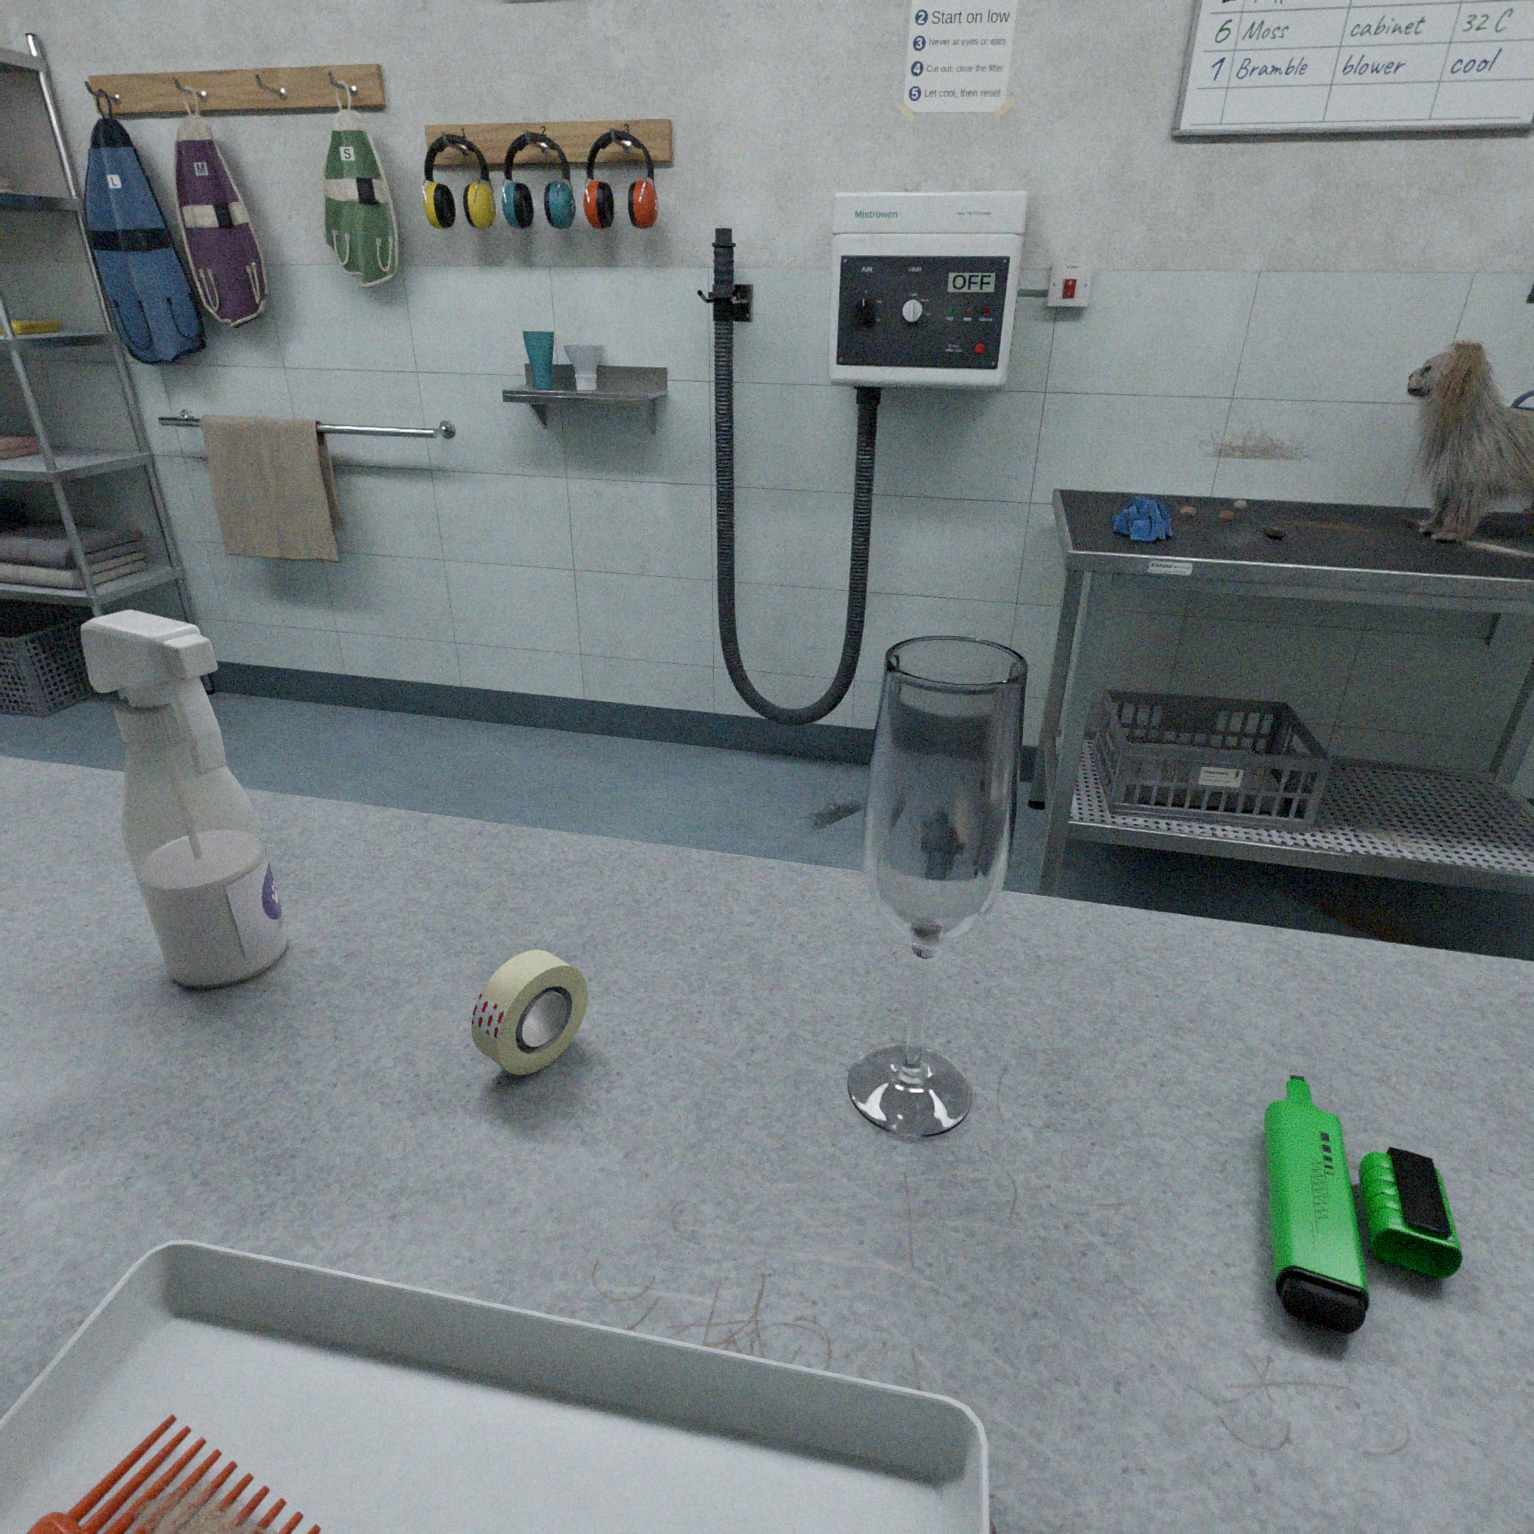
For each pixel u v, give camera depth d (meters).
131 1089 0.447
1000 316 1.915
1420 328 1.973
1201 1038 0.483
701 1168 0.410
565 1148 0.419
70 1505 0.293
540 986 0.441
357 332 2.496
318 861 0.622
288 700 3.077
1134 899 2.123
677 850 0.638
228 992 0.508
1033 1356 0.339
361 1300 0.339
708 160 2.136
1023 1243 0.379
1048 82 1.935
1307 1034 0.487
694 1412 0.318
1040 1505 0.298
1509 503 2.073
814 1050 0.473
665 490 2.493
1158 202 1.981
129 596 3.051
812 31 1.988
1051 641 2.434
